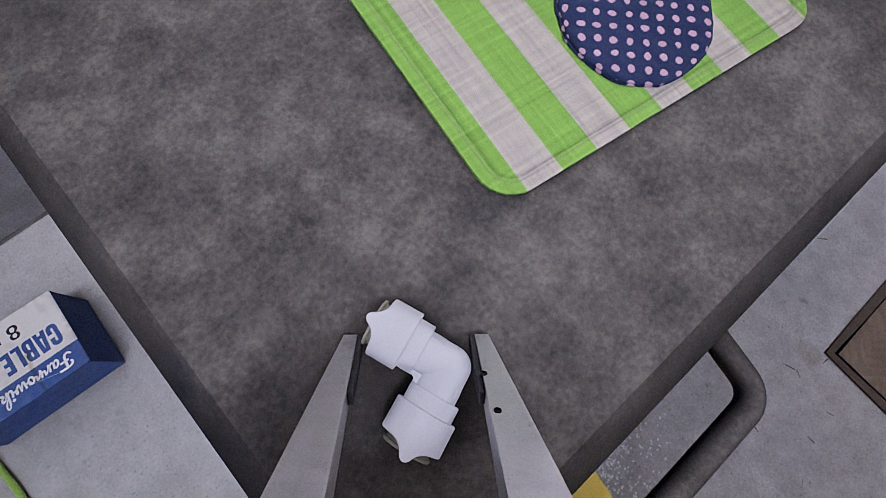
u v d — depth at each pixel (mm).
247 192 205
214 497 351
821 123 227
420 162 212
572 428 184
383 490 175
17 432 348
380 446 179
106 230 198
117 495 349
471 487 177
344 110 218
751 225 211
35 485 348
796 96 231
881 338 879
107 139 209
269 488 119
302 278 196
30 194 750
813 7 246
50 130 209
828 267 922
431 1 234
